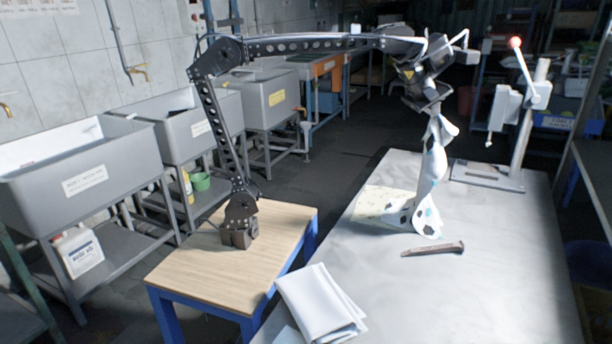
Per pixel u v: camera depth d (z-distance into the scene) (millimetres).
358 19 5818
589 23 3930
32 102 1828
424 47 757
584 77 2694
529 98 1075
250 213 941
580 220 2299
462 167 1316
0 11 1641
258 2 3361
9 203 1398
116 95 2238
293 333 713
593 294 961
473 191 1186
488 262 875
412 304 768
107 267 1843
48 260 1500
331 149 3546
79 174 1537
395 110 4635
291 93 3010
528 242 937
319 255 926
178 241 2177
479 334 694
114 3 2118
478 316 732
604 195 861
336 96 4042
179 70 2655
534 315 728
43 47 1827
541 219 1027
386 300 781
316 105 3792
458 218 1050
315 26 4497
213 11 2858
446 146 3489
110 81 2185
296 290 764
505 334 691
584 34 9031
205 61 755
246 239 973
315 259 913
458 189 1203
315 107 3808
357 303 777
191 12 2534
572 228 2227
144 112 2332
